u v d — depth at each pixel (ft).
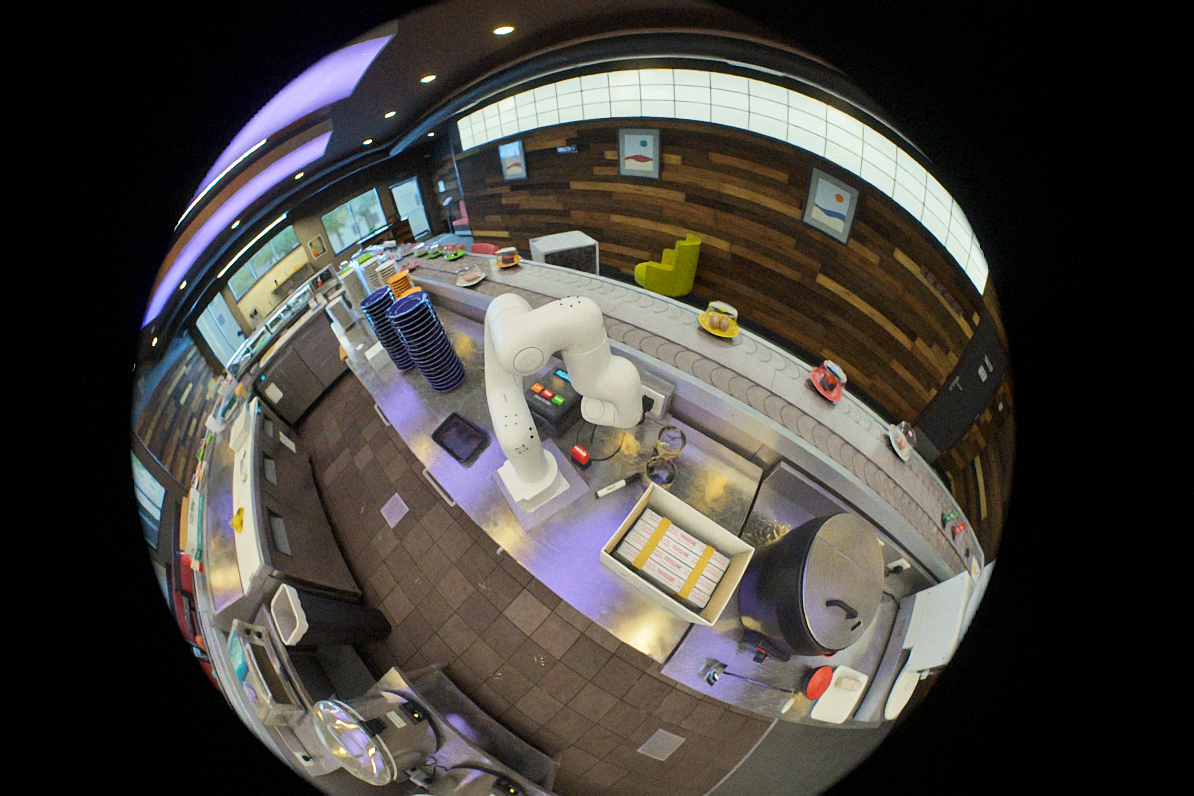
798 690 1.014
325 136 1.958
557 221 9.962
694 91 2.858
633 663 3.426
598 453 2.578
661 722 2.610
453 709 2.546
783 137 2.621
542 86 4.393
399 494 5.571
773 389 2.198
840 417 1.937
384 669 3.143
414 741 1.186
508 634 3.861
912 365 3.698
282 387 5.975
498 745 2.154
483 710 2.893
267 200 3.364
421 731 1.420
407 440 2.831
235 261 5.461
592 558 2.030
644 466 2.462
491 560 4.693
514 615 4.074
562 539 2.138
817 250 4.606
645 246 8.653
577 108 4.996
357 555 4.649
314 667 2.177
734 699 1.187
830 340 6.084
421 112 5.182
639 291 3.276
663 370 2.426
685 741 2.227
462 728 2.312
